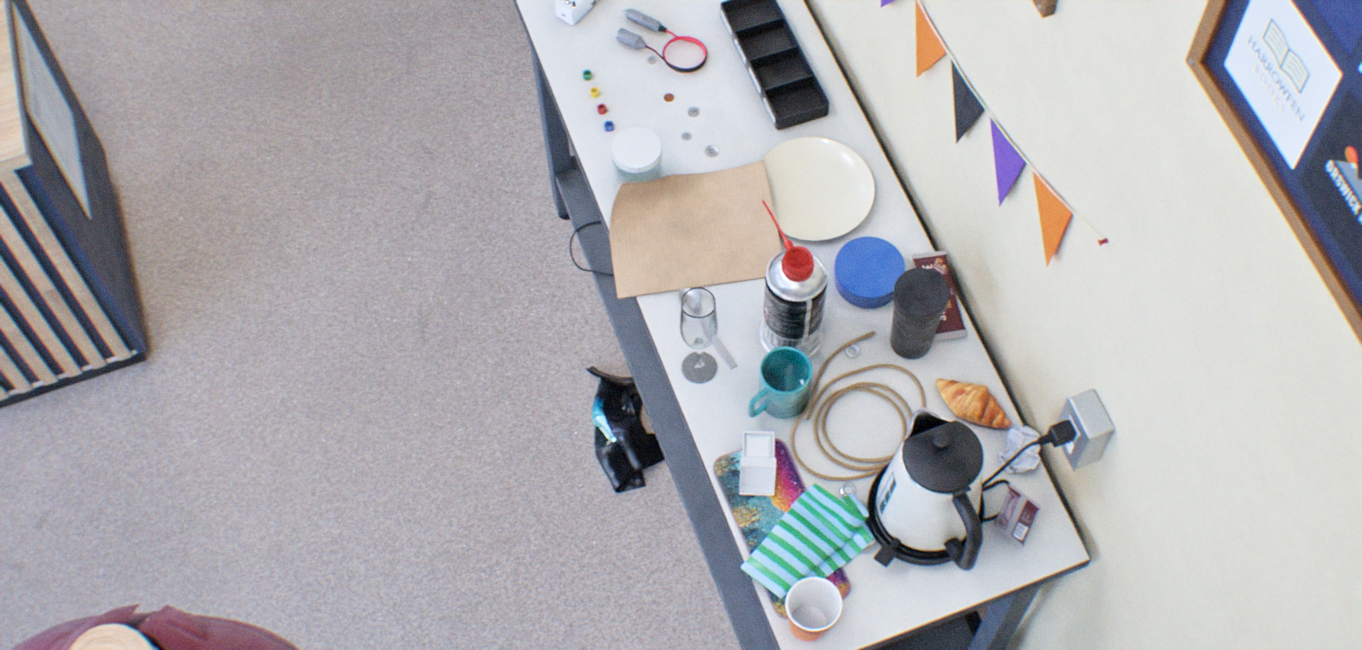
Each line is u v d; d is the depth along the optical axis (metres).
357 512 3.444
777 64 2.911
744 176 2.774
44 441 3.521
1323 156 1.511
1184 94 1.762
